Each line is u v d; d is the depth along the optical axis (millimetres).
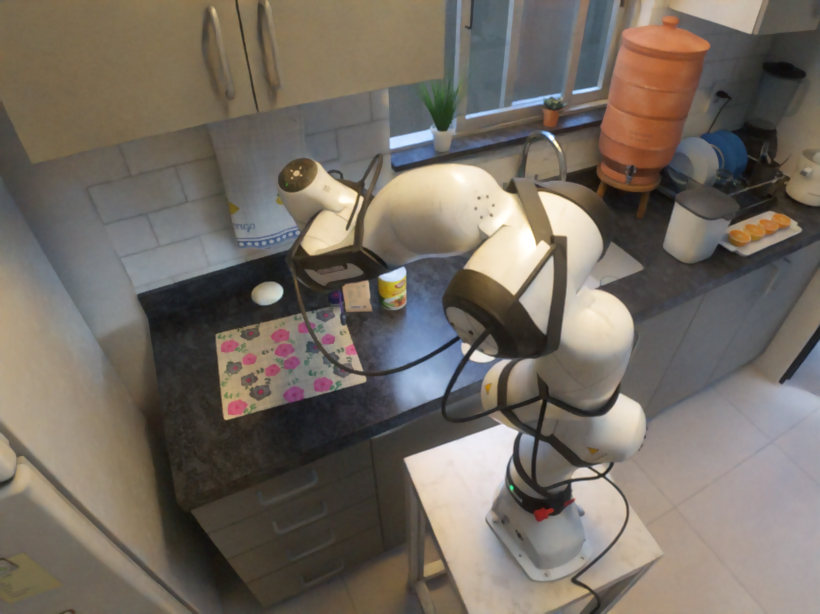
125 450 1198
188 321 1335
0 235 860
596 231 516
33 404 786
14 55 633
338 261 685
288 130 1140
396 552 1753
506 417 748
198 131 1119
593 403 597
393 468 1309
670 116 1386
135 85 731
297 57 814
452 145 1479
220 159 1111
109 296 1271
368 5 811
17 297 858
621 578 923
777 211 1717
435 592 1651
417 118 2714
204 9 710
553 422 728
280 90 836
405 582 1677
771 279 1733
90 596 911
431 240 551
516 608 862
